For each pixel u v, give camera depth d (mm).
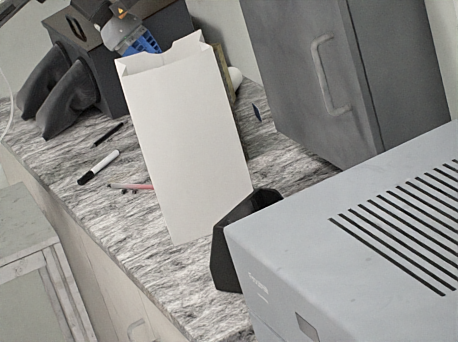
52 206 3016
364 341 1598
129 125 3055
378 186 1944
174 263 2394
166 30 3090
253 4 2481
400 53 2200
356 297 1689
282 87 2522
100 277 2816
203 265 2357
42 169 2964
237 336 2131
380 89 2204
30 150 3088
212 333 2144
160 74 2320
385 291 1682
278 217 1944
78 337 2836
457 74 2187
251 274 1922
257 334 2030
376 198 1912
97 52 3039
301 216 1927
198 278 2320
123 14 2644
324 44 2251
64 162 2965
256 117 2890
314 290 1733
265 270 1847
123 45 2628
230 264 2206
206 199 2425
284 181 2569
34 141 3132
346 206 1916
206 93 2351
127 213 2637
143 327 2596
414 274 1698
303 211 1939
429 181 1914
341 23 2151
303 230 1887
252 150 2740
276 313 1886
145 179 2759
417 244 1764
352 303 1679
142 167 2819
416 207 1855
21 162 3087
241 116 2918
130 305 2627
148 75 2318
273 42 2467
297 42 2359
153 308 2424
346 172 2014
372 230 1832
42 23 3343
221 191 2425
